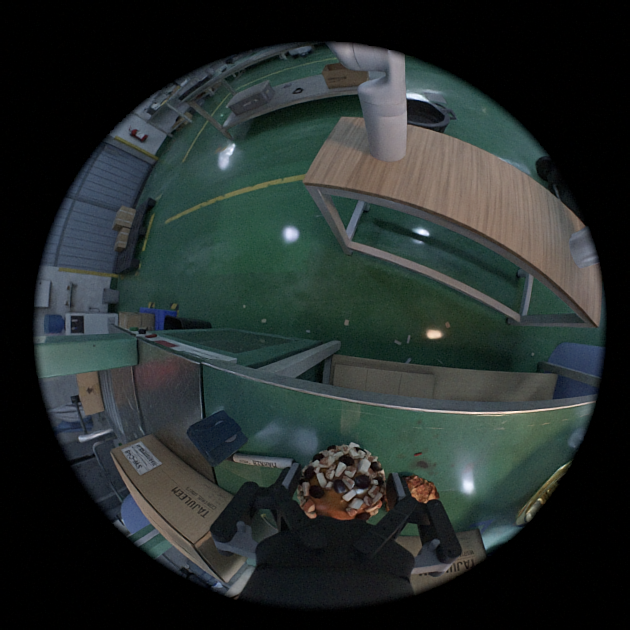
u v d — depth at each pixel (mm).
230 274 1217
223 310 1234
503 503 114
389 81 122
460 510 138
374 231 940
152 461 242
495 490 124
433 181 319
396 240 908
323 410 195
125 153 1354
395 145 289
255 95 844
